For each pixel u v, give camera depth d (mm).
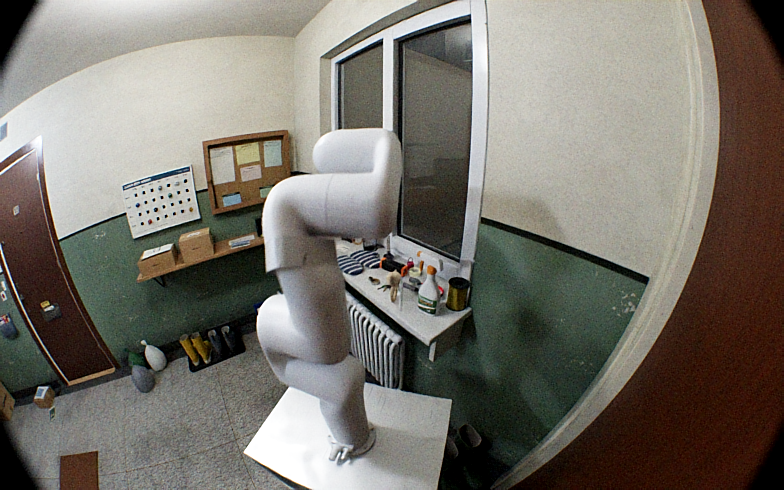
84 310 861
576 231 536
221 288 1807
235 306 1937
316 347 310
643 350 302
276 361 367
